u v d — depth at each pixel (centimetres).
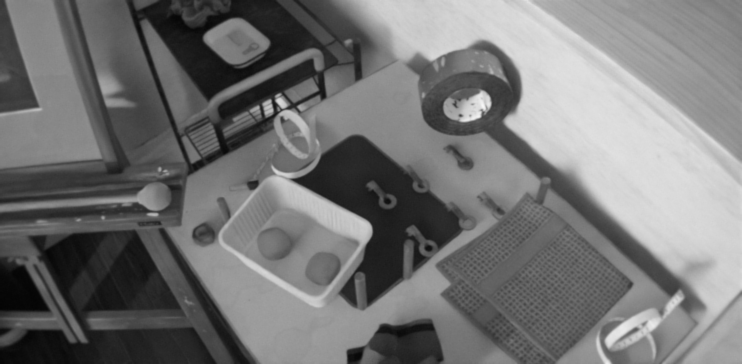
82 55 81.1
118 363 159.9
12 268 177.3
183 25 132.4
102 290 173.6
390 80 116.2
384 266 92.7
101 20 149.0
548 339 83.9
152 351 162.2
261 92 119.0
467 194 100.4
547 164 107.3
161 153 190.4
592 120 91.9
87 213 90.6
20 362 159.0
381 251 94.3
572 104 94.0
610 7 53.2
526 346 84.1
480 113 104.5
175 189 92.8
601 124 90.7
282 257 91.9
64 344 163.0
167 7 136.8
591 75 87.2
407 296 90.1
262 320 88.4
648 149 84.7
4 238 90.6
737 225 76.1
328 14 148.1
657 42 50.3
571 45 52.2
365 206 99.2
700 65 48.6
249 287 91.6
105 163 92.9
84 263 179.1
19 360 159.4
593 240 94.4
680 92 46.7
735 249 78.3
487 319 86.8
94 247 182.4
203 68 123.8
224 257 94.7
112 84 164.1
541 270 90.5
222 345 127.1
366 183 101.8
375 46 137.2
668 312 78.4
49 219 88.6
